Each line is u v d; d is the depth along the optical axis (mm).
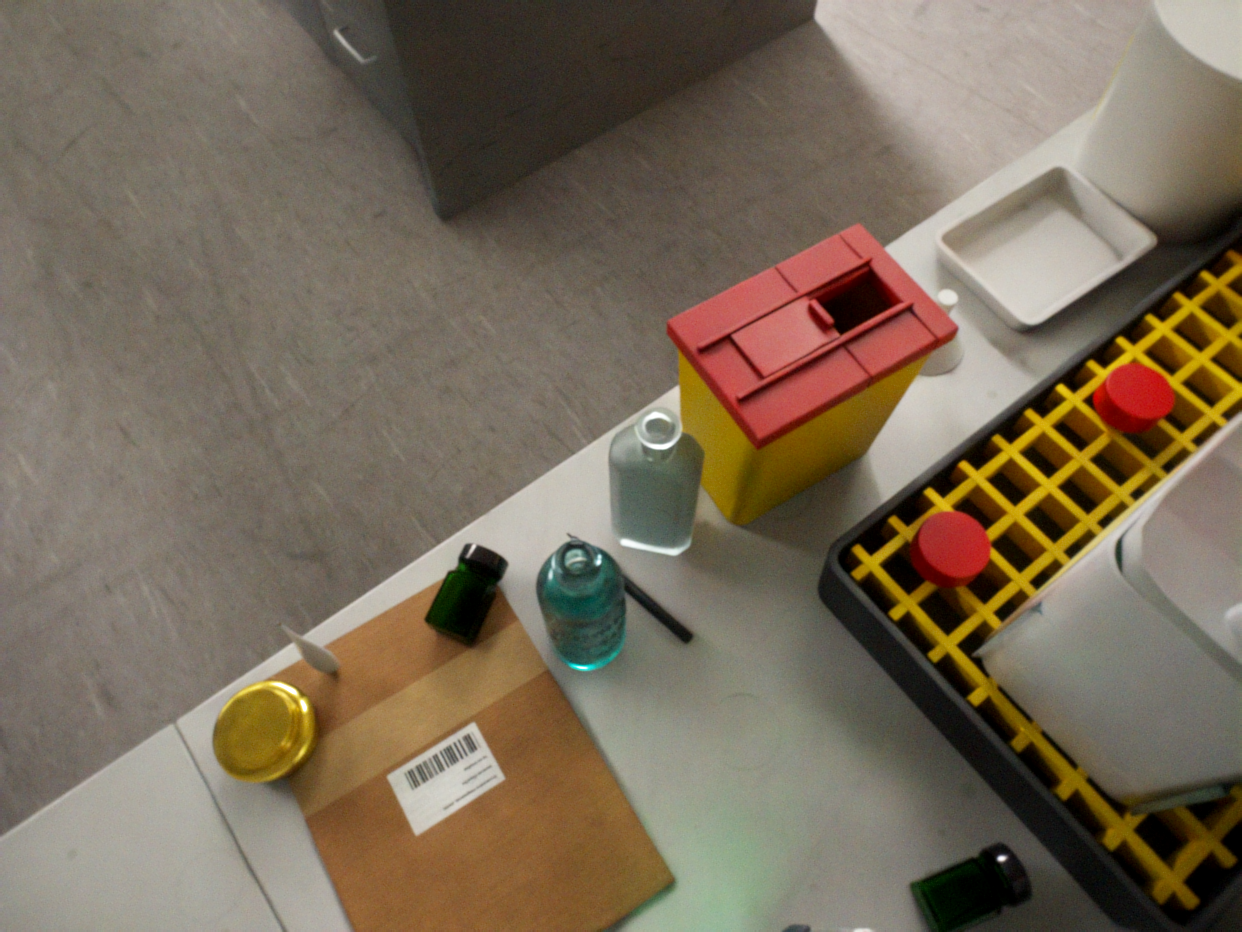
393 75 1894
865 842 660
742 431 613
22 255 2067
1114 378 733
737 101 2298
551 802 670
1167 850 650
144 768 684
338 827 662
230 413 1873
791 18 2383
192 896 644
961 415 827
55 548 1734
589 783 676
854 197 2147
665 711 704
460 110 1898
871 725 699
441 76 1804
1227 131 788
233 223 2111
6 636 1654
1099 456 798
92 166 2195
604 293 2016
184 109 2286
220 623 1665
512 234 2095
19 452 1831
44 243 2083
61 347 1949
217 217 2120
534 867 649
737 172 2185
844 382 615
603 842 657
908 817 668
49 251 2073
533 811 667
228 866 653
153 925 635
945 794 675
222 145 2227
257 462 1820
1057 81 2331
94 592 1693
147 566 1717
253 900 643
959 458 730
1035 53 2380
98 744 1565
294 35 2415
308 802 670
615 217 2119
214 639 1651
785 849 658
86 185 2166
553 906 638
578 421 1863
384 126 2257
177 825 666
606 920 633
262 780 649
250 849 658
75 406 1881
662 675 717
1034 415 745
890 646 669
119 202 2141
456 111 1894
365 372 1919
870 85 2324
